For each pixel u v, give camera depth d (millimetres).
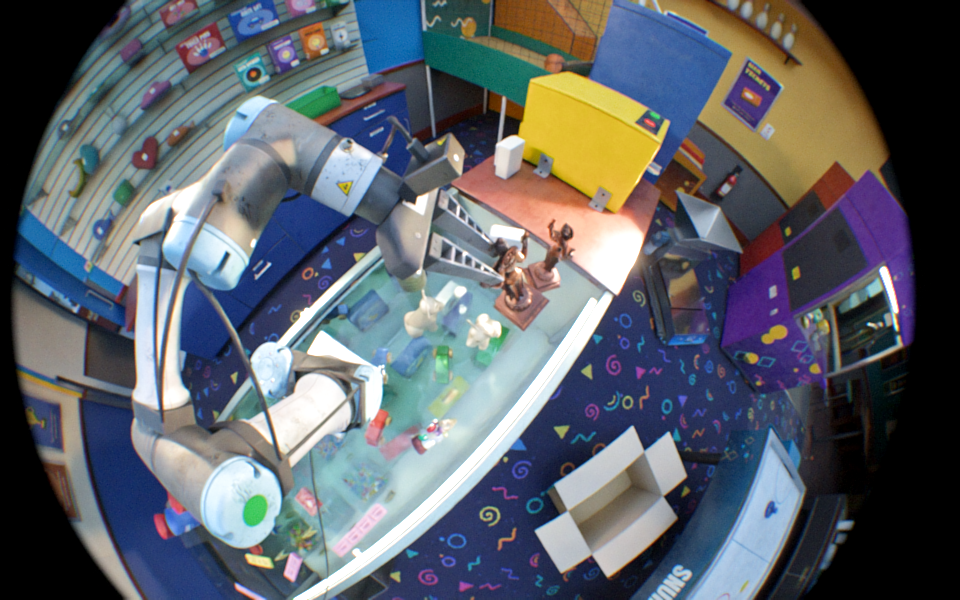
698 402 1238
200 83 484
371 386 327
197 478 73
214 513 63
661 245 1426
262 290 1441
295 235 1437
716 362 1348
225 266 101
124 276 602
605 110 464
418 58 1505
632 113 478
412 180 174
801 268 652
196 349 1096
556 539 750
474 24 1442
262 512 99
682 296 1400
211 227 88
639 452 899
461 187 737
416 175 169
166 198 92
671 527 863
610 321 1516
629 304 1566
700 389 1276
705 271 1704
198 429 113
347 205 184
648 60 446
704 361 1362
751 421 1083
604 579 766
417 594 789
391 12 983
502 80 1362
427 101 1979
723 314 1519
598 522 910
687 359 1380
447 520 1040
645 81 523
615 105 489
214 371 1326
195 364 1332
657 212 1979
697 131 1562
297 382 298
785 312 744
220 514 65
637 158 503
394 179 197
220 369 1338
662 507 733
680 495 965
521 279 391
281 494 131
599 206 714
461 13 1264
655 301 1523
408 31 1216
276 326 1498
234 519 73
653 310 1501
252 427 146
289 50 694
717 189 1768
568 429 1249
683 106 488
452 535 997
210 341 1194
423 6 1035
